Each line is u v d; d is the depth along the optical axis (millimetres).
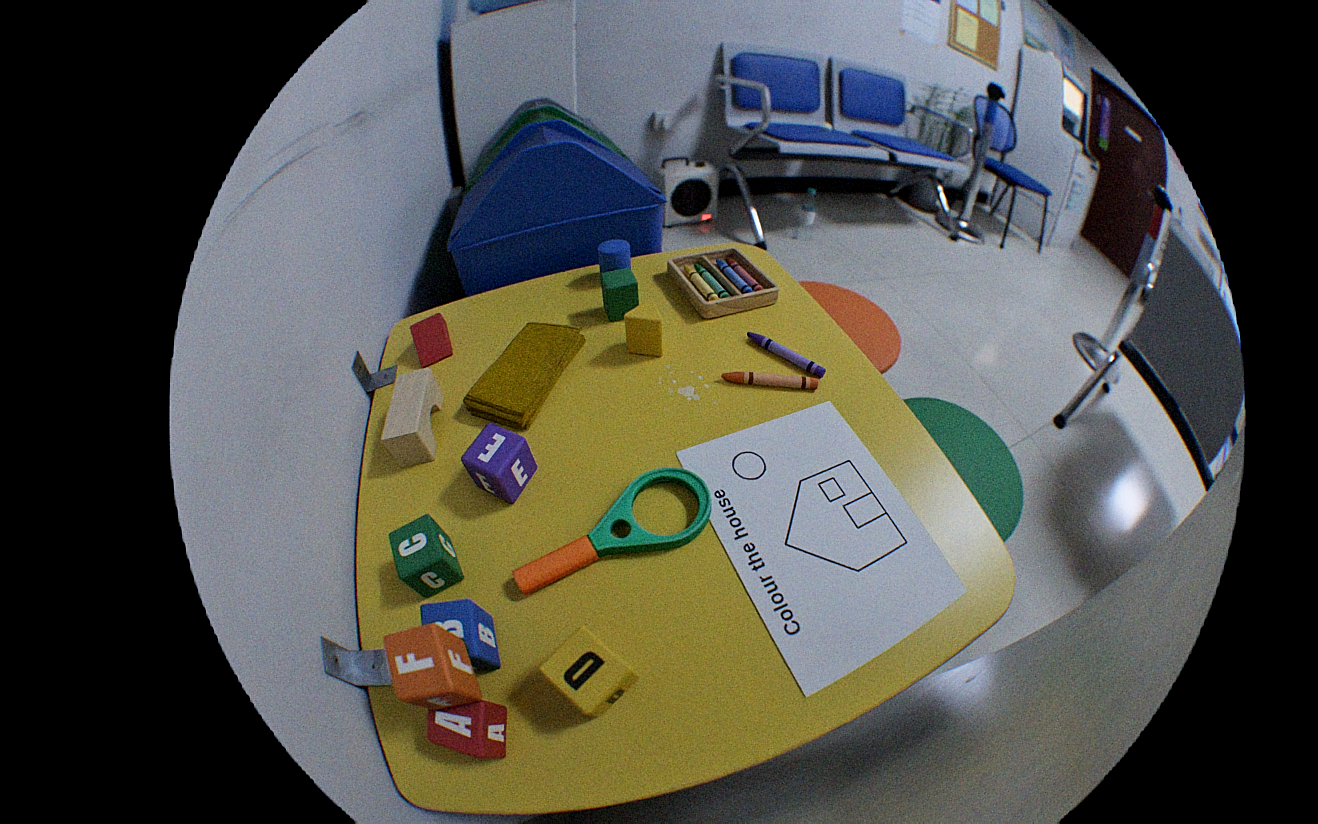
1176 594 78
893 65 1562
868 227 1842
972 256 1794
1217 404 415
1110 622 142
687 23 1220
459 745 160
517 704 216
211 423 110
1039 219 2105
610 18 1107
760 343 437
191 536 58
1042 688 146
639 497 326
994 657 319
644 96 1449
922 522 316
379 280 451
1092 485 923
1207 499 101
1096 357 1302
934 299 1463
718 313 466
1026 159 1971
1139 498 879
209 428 107
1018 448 1011
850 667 243
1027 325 1435
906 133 1932
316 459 254
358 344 376
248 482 149
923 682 460
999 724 144
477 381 370
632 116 1505
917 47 1470
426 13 420
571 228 519
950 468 351
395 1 220
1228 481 68
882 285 1487
